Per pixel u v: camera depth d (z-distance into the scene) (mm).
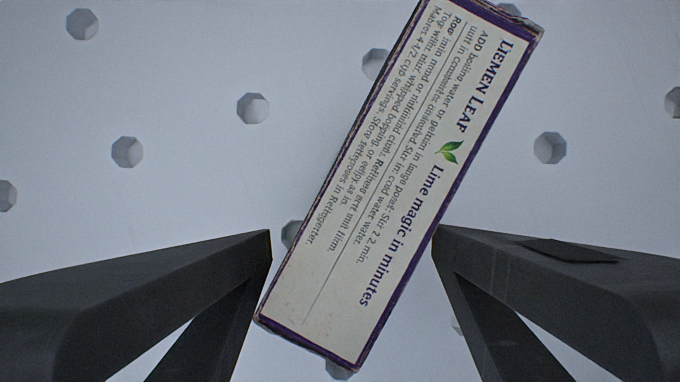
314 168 169
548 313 63
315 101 169
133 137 173
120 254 170
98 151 171
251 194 170
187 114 170
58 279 63
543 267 64
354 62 169
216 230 170
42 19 171
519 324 91
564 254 69
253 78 170
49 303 51
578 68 168
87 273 66
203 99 170
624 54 168
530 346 87
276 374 169
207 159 170
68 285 59
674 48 168
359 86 169
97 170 171
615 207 168
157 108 170
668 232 168
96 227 171
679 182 168
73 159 171
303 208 169
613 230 168
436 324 169
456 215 169
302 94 170
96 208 171
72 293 56
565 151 169
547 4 168
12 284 60
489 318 93
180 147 170
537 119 168
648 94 168
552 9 168
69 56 171
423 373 169
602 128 168
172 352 89
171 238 170
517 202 168
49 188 171
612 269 59
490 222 169
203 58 170
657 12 168
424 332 169
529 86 168
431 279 169
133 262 74
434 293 169
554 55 168
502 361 84
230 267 92
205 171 170
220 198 170
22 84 171
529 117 168
